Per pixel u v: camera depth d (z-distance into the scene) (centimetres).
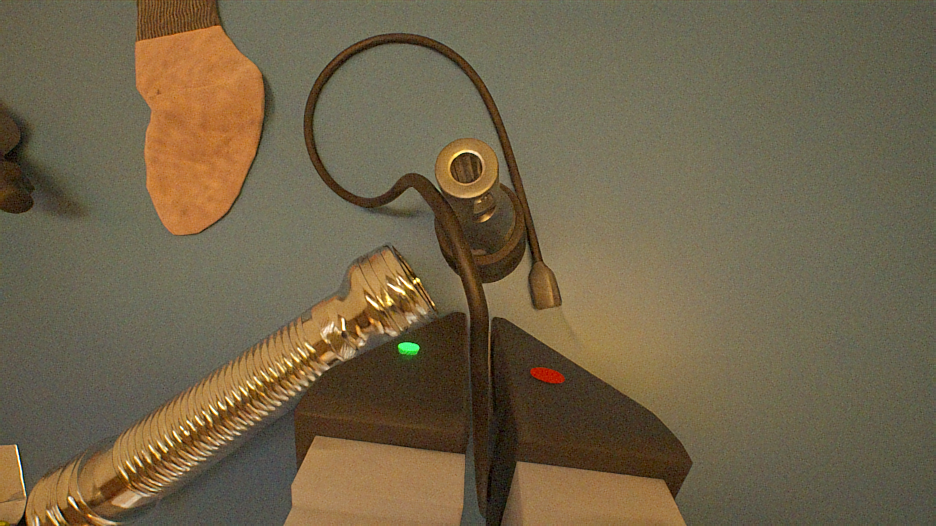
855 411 19.3
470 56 24.4
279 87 25.4
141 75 25.8
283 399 17.9
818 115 21.7
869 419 19.2
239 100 23.1
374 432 5.6
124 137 25.9
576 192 22.4
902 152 21.0
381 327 17.3
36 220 25.6
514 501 5.5
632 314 21.1
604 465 5.7
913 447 18.9
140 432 17.5
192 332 23.3
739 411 19.8
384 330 17.4
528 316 21.6
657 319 20.9
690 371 20.3
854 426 19.2
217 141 23.3
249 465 21.8
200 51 25.6
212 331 23.2
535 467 5.7
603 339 21.0
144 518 21.9
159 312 23.7
